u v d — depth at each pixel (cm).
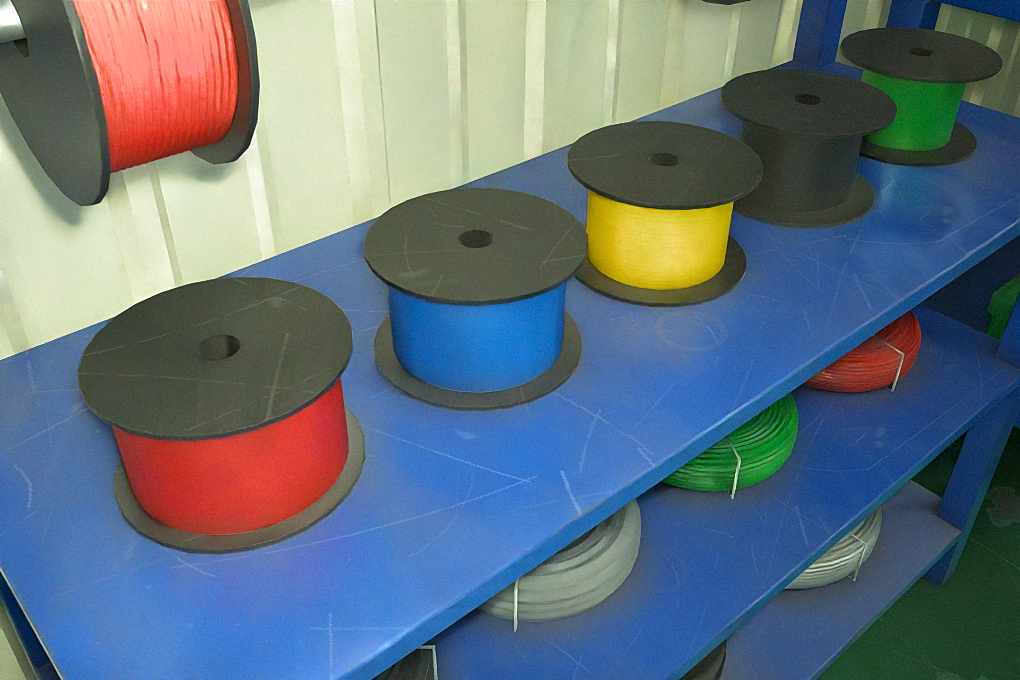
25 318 76.8
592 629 86.1
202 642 51.6
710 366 71.6
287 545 57.2
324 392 54.7
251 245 88.3
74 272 78.1
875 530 126.0
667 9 112.0
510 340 66.2
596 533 88.3
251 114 44.8
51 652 51.1
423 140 96.3
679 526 96.2
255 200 86.3
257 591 54.4
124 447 56.1
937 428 108.5
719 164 78.4
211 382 54.9
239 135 46.7
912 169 98.9
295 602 53.8
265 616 53.0
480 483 61.5
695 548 93.9
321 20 82.8
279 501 57.2
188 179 81.1
